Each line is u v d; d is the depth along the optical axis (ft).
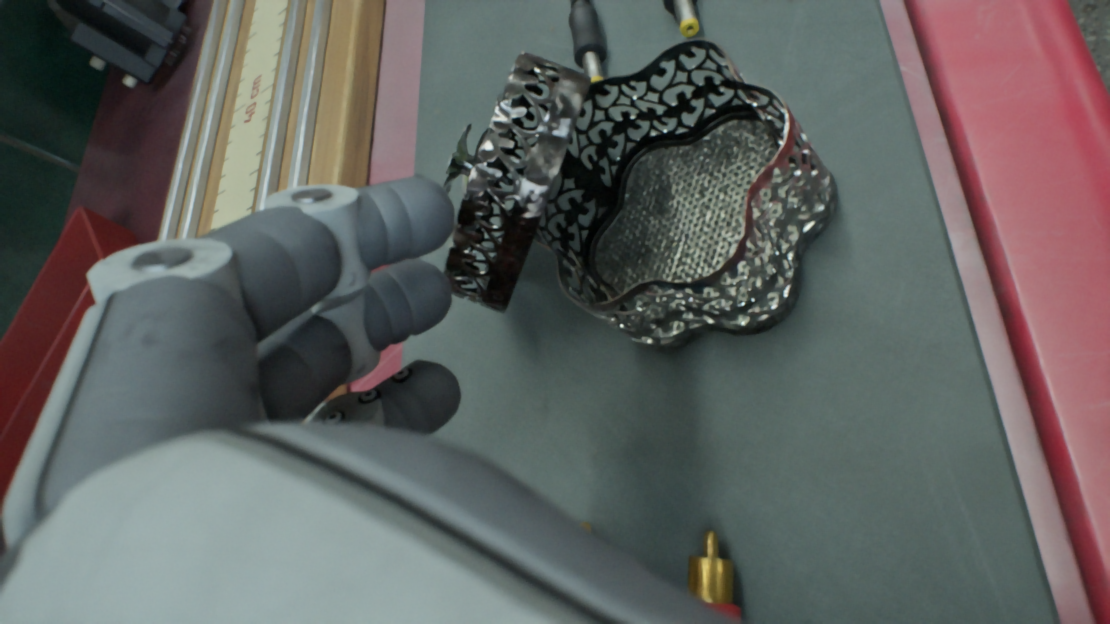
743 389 0.500
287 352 0.279
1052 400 0.395
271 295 0.233
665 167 0.606
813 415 0.465
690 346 0.537
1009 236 0.435
